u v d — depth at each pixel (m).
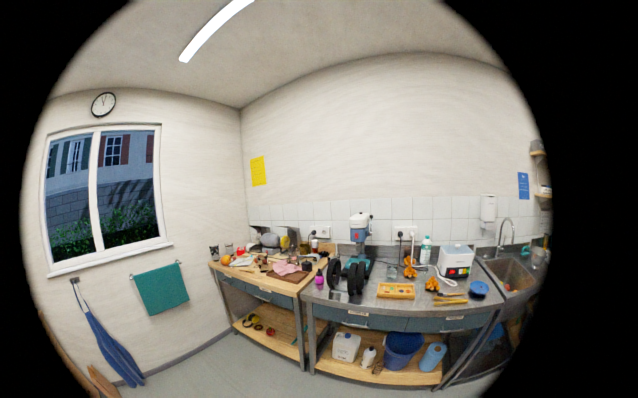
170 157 1.091
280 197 1.521
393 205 0.981
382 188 1.012
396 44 0.546
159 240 1.065
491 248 0.500
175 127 1.087
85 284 0.449
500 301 0.178
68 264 0.355
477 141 0.494
